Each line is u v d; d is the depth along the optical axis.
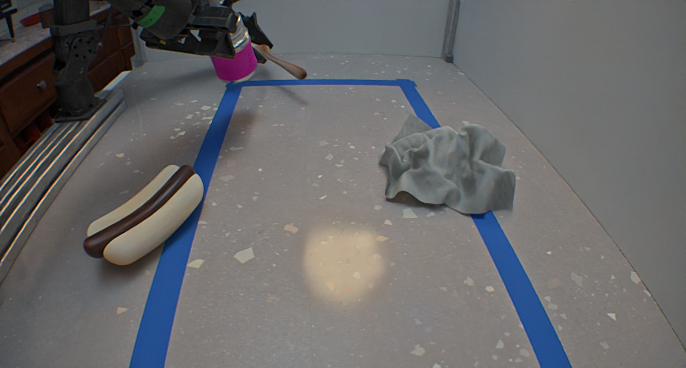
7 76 0.820
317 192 0.427
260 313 0.294
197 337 0.269
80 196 0.397
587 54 0.403
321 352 0.269
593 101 0.404
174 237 0.356
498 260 0.352
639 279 0.328
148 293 0.298
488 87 0.696
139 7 0.298
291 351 0.268
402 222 0.393
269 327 0.284
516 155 0.522
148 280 0.309
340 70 0.766
